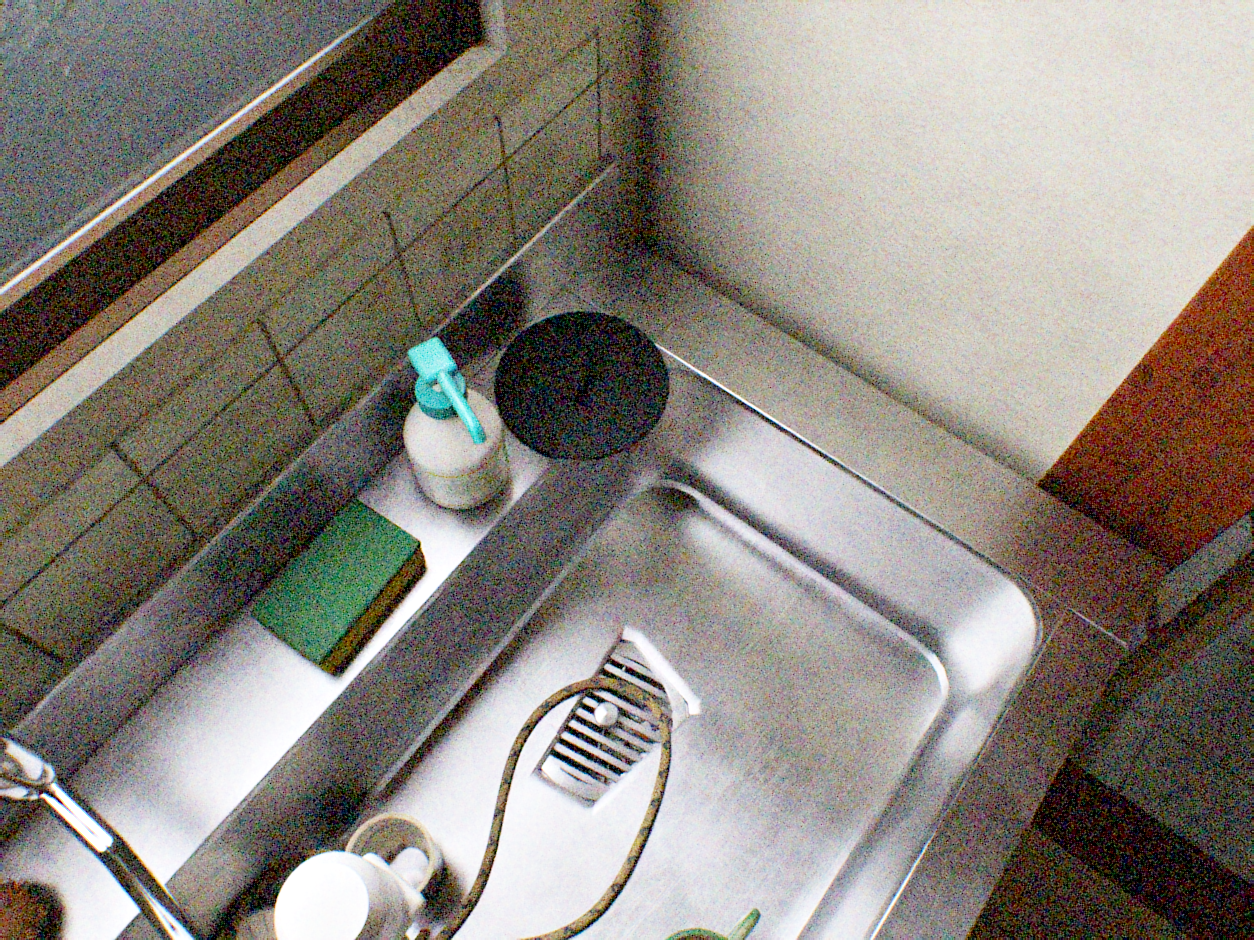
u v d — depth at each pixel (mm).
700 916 806
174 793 670
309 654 680
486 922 801
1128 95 568
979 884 653
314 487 721
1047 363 759
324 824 805
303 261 601
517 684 891
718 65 750
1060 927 1377
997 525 774
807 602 932
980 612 814
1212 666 1555
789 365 840
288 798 720
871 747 871
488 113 670
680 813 843
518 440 801
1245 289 601
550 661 901
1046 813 1447
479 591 805
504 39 642
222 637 721
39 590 567
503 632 895
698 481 964
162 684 704
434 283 724
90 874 646
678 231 934
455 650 833
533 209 780
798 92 720
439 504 769
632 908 808
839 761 865
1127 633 735
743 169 816
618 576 940
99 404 532
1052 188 644
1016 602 763
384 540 720
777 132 762
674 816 842
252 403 630
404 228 657
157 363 550
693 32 742
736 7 700
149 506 604
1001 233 697
